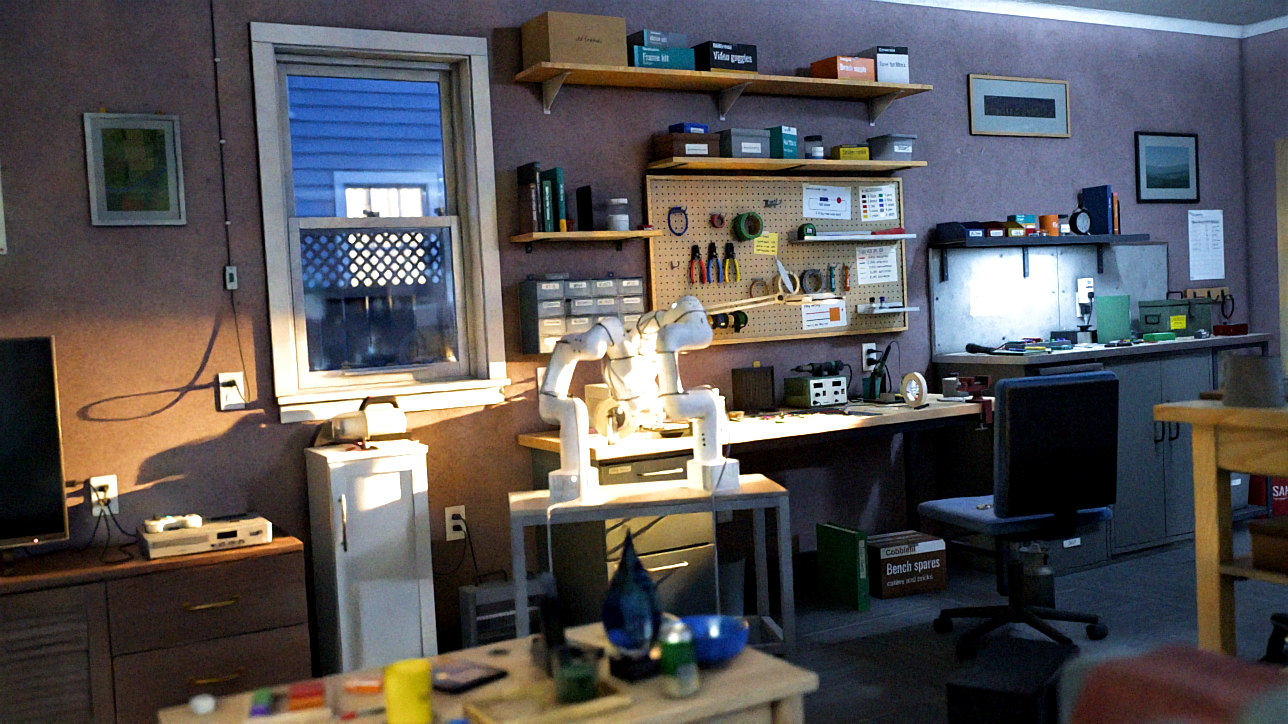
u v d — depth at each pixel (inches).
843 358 187.63
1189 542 199.44
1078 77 213.01
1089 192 210.83
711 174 174.95
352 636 137.33
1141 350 190.90
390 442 143.91
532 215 153.07
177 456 139.09
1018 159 205.94
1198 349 199.35
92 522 134.72
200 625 123.64
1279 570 107.34
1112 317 200.50
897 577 176.34
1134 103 220.50
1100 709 66.48
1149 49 222.33
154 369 137.71
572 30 153.38
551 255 162.40
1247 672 64.35
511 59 159.06
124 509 136.35
